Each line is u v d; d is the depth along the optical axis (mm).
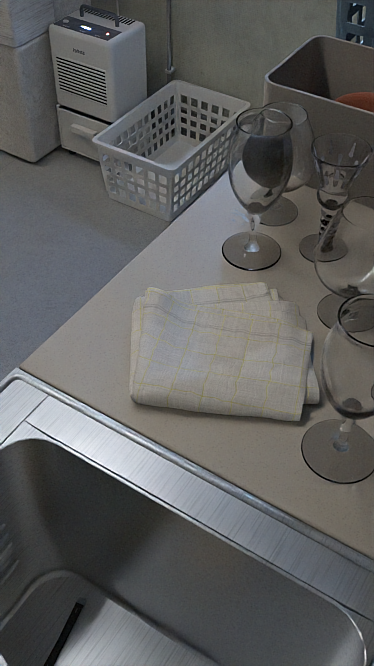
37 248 2418
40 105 2628
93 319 915
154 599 879
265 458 774
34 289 2279
